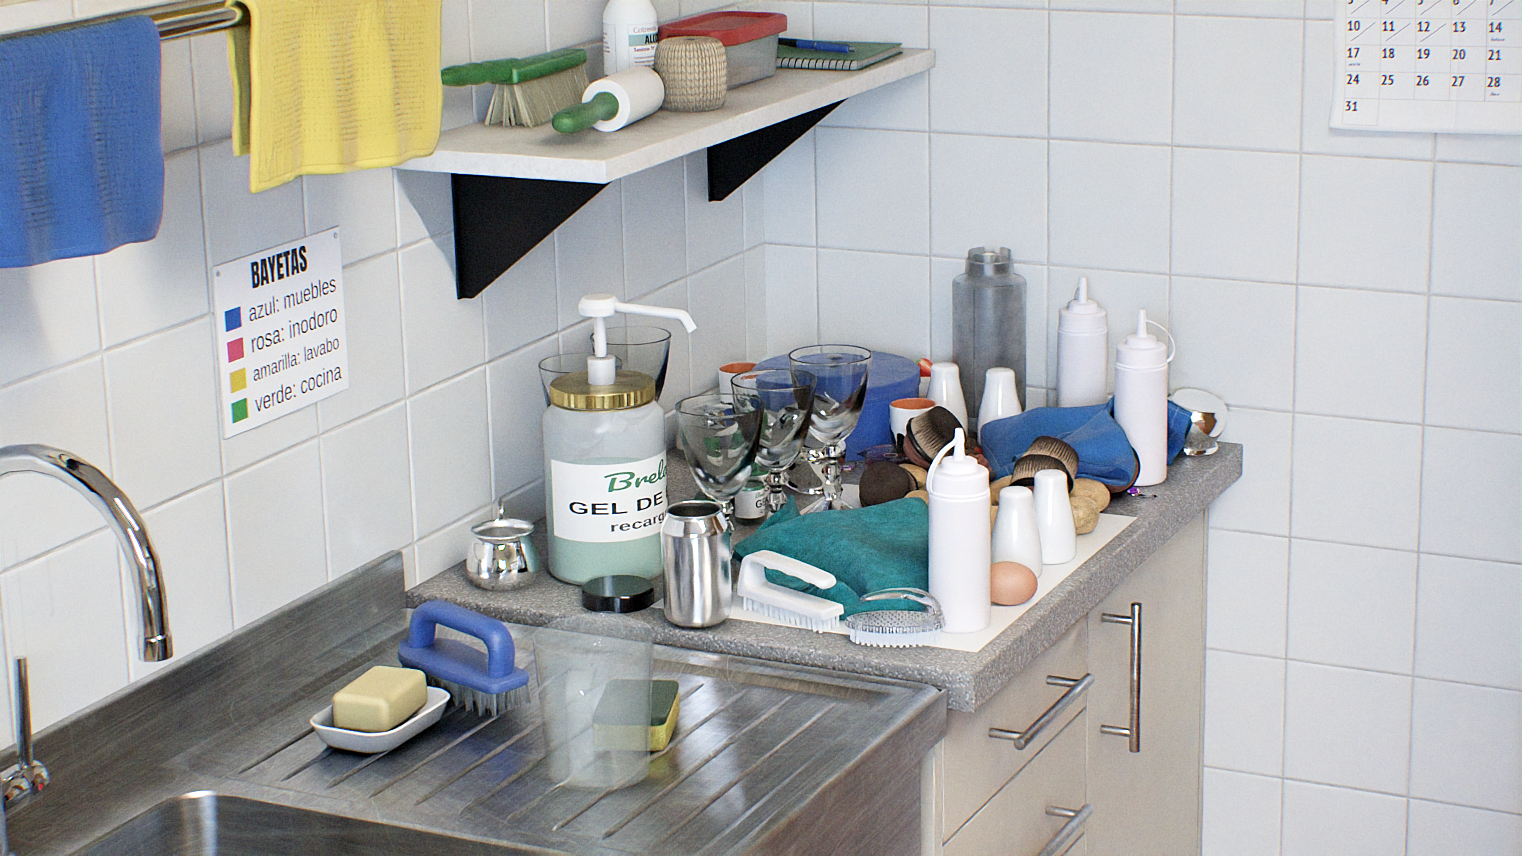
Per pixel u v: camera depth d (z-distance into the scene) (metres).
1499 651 3.283
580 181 2.701
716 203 3.437
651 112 2.915
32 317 2.340
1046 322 3.430
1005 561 2.802
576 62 2.970
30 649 2.378
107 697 2.466
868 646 2.700
